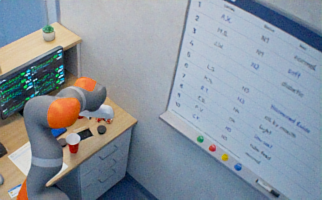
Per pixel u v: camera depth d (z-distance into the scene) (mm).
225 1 1226
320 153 1190
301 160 1282
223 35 1313
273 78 1222
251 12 1162
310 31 1013
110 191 2594
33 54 2032
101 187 2373
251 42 1225
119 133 2055
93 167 2092
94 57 2159
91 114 1895
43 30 2121
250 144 1476
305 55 1069
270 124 1334
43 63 1990
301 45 1064
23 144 1984
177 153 1979
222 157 1598
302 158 1273
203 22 1360
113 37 1906
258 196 1606
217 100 1513
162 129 1979
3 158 1908
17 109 2051
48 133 1398
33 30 2953
